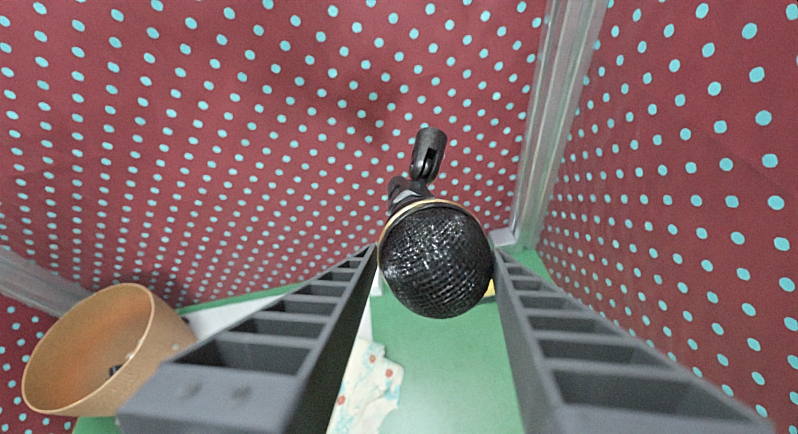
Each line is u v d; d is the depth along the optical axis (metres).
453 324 0.530
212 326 0.609
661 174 0.274
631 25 0.271
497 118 0.413
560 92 0.352
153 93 0.332
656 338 0.325
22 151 0.360
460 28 0.326
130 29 0.289
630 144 0.302
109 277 0.547
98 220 0.450
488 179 0.495
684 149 0.248
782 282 0.201
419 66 0.349
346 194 0.478
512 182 0.507
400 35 0.323
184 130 0.367
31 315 0.510
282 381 0.071
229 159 0.405
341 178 0.453
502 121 0.418
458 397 0.461
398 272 0.125
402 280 0.125
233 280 0.604
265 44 0.312
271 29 0.303
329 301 0.103
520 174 0.482
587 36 0.310
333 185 0.461
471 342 0.507
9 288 0.478
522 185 0.494
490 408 0.446
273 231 0.517
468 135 0.427
